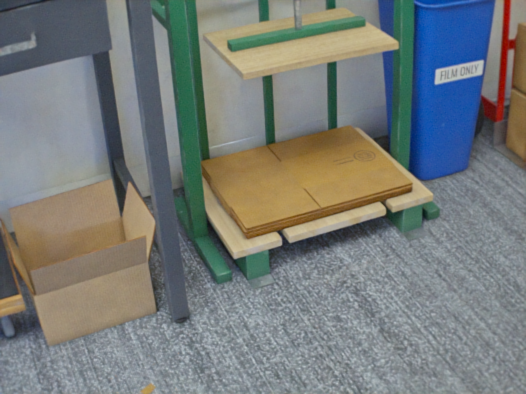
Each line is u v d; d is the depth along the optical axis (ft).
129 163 7.395
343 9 6.812
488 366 5.462
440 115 7.151
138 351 5.820
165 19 6.011
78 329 5.924
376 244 6.776
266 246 6.344
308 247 6.796
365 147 7.300
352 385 5.421
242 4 7.026
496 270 6.371
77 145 7.089
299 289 6.337
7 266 5.944
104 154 7.244
